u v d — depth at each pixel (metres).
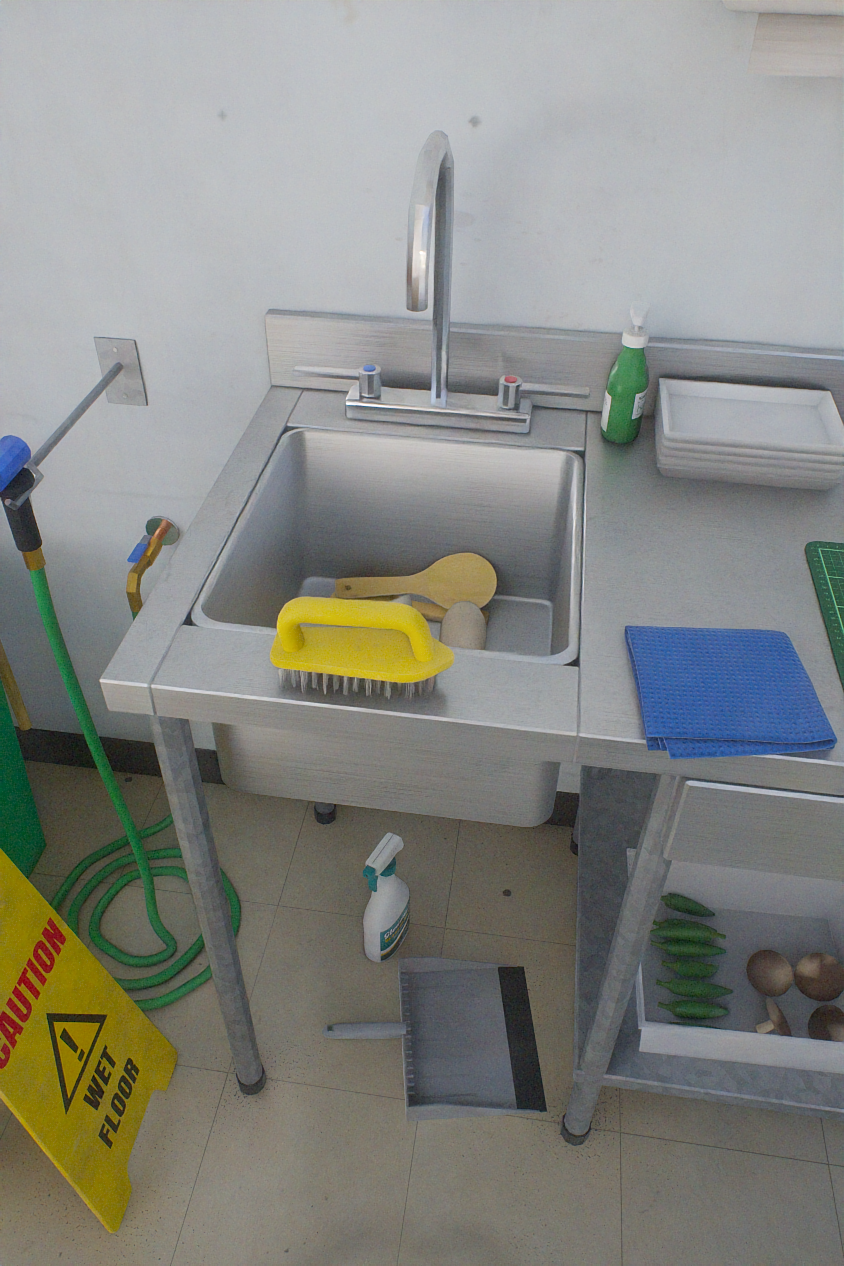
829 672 0.880
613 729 0.820
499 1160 1.396
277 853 1.801
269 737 1.008
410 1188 1.366
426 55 1.042
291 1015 1.559
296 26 1.041
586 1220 1.338
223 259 1.222
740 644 0.889
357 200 1.151
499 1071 1.491
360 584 1.311
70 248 1.242
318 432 1.210
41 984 1.176
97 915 1.676
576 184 1.105
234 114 1.108
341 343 1.245
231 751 1.033
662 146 1.067
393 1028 1.490
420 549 1.305
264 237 1.197
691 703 0.829
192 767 0.982
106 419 1.405
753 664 0.869
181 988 1.573
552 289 1.188
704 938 1.394
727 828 0.864
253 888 1.742
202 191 1.170
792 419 1.151
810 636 0.918
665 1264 1.299
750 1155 1.407
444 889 1.747
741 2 0.878
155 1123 1.428
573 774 1.764
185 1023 1.546
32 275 1.274
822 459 1.088
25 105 1.134
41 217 1.220
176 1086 1.470
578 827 1.763
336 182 1.141
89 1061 1.267
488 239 1.159
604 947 1.418
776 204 1.089
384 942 1.589
